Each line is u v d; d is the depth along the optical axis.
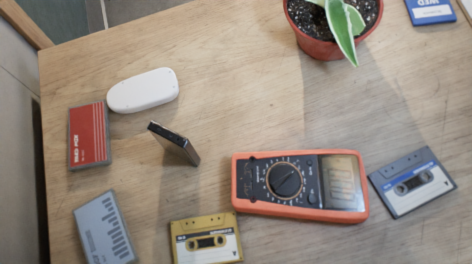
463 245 0.601
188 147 0.647
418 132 0.685
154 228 0.691
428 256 0.602
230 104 0.770
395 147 0.681
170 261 0.663
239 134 0.740
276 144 0.719
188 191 0.709
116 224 0.689
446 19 0.760
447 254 0.599
